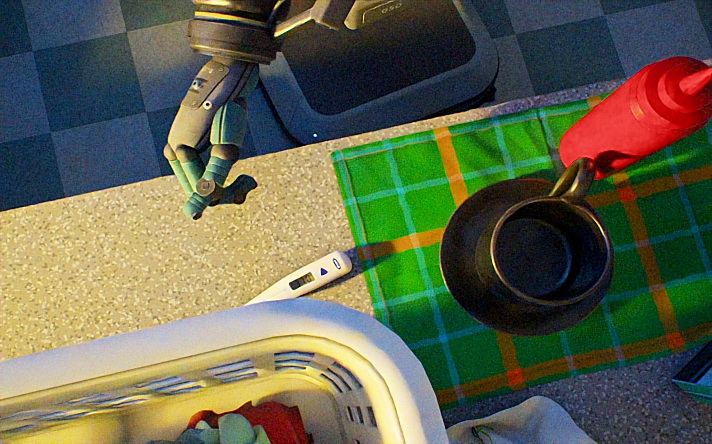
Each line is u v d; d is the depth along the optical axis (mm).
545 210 574
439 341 593
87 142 1542
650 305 601
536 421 574
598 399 589
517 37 1597
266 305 350
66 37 1577
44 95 1556
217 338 345
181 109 511
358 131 1342
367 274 600
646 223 610
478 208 604
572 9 1610
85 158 1537
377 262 602
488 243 535
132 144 1543
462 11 1343
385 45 1328
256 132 1553
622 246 608
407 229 607
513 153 619
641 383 591
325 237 605
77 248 600
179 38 1582
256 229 605
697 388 554
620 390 590
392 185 612
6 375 341
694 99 442
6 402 358
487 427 581
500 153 618
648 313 599
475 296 593
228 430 464
